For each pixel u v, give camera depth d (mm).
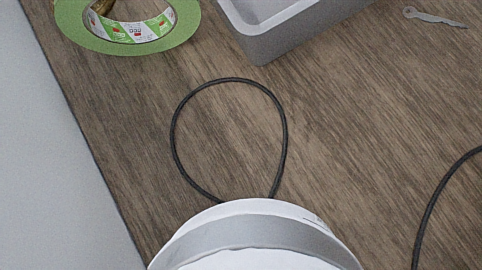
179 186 353
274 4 387
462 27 353
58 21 322
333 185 333
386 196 324
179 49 392
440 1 365
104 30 359
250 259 85
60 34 419
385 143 336
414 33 360
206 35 392
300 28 338
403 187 324
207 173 352
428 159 327
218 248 93
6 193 217
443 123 333
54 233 239
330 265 90
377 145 336
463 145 326
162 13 372
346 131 344
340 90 355
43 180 264
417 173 325
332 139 344
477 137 326
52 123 334
